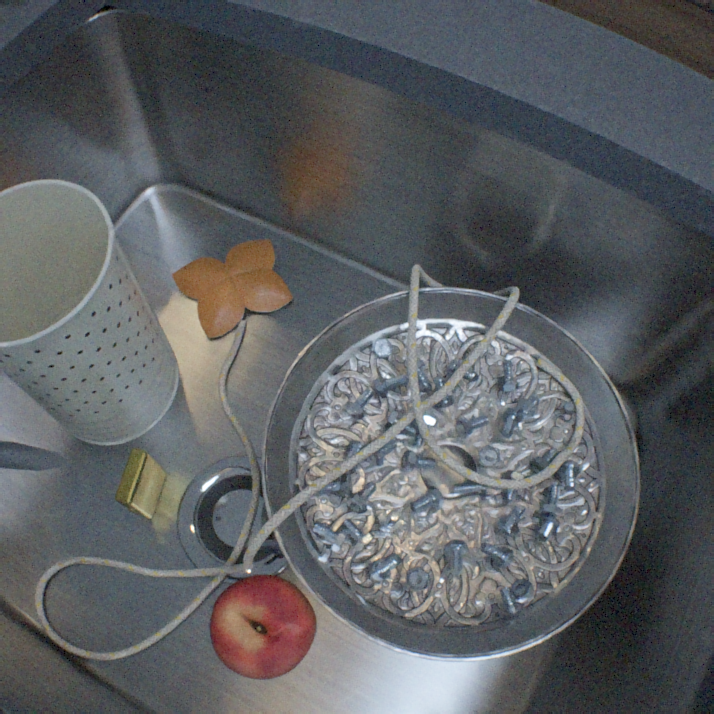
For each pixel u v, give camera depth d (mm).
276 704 378
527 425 388
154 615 401
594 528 351
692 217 306
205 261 510
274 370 479
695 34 1268
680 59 1352
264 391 472
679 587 281
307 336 492
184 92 443
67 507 431
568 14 345
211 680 383
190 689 380
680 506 326
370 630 313
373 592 340
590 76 318
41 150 413
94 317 318
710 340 364
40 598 398
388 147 393
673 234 327
